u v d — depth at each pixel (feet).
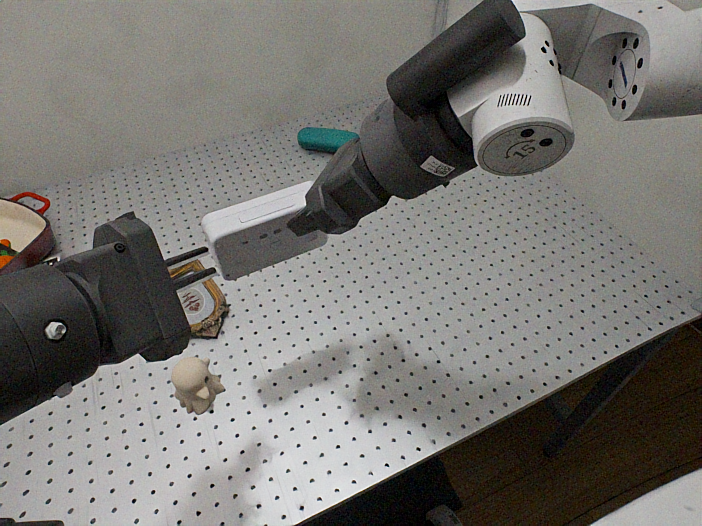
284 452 2.091
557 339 2.447
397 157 1.214
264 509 1.933
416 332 2.499
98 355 1.006
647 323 2.496
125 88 3.243
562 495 4.190
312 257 2.894
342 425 2.167
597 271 2.753
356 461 2.056
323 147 3.592
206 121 3.675
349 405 2.232
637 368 3.082
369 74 4.027
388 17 3.738
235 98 3.648
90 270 1.059
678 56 0.954
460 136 1.139
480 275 2.757
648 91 0.984
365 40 3.790
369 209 1.386
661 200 2.646
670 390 4.845
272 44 3.483
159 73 3.274
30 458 2.106
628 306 2.575
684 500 0.220
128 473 2.045
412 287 2.709
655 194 2.667
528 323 2.520
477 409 2.202
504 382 2.291
